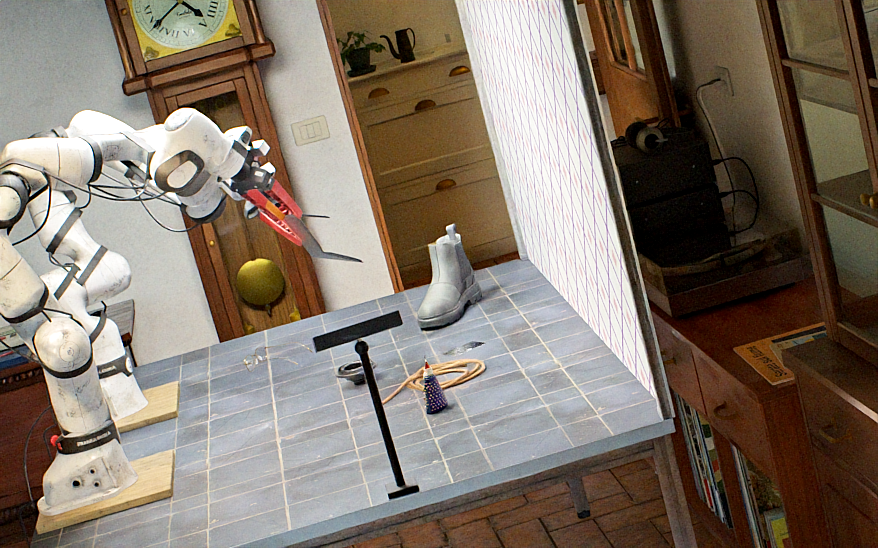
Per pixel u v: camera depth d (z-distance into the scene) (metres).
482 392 4.000
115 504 3.777
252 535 3.447
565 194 4.098
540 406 3.806
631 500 5.389
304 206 6.089
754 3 4.566
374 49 8.569
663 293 4.411
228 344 5.005
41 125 5.827
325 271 6.153
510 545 5.268
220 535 3.489
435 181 8.771
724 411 4.121
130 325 5.611
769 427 3.777
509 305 4.685
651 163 4.789
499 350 4.296
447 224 8.837
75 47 5.799
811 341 3.602
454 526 5.521
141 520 3.690
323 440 3.932
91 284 4.379
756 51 4.671
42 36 5.767
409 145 8.711
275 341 4.908
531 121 4.304
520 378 4.035
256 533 3.453
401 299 5.032
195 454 4.056
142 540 3.567
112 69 5.843
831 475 3.549
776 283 4.425
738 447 4.102
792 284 4.468
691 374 4.355
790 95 3.392
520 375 4.058
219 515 3.607
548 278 4.832
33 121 5.818
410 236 8.807
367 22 8.805
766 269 4.411
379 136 8.667
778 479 3.808
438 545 5.398
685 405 4.732
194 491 3.796
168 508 3.725
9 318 3.742
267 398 4.369
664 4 5.444
